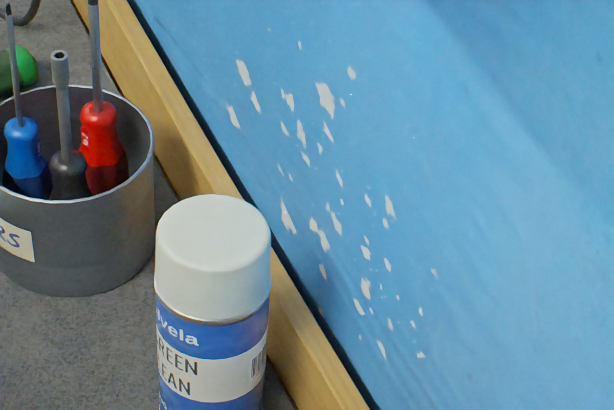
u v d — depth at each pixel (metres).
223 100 0.922
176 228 0.725
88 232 0.857
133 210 0.871
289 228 0.869
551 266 0.575
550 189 0.560
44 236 0.855
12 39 0.817
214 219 0.731
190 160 0.930
